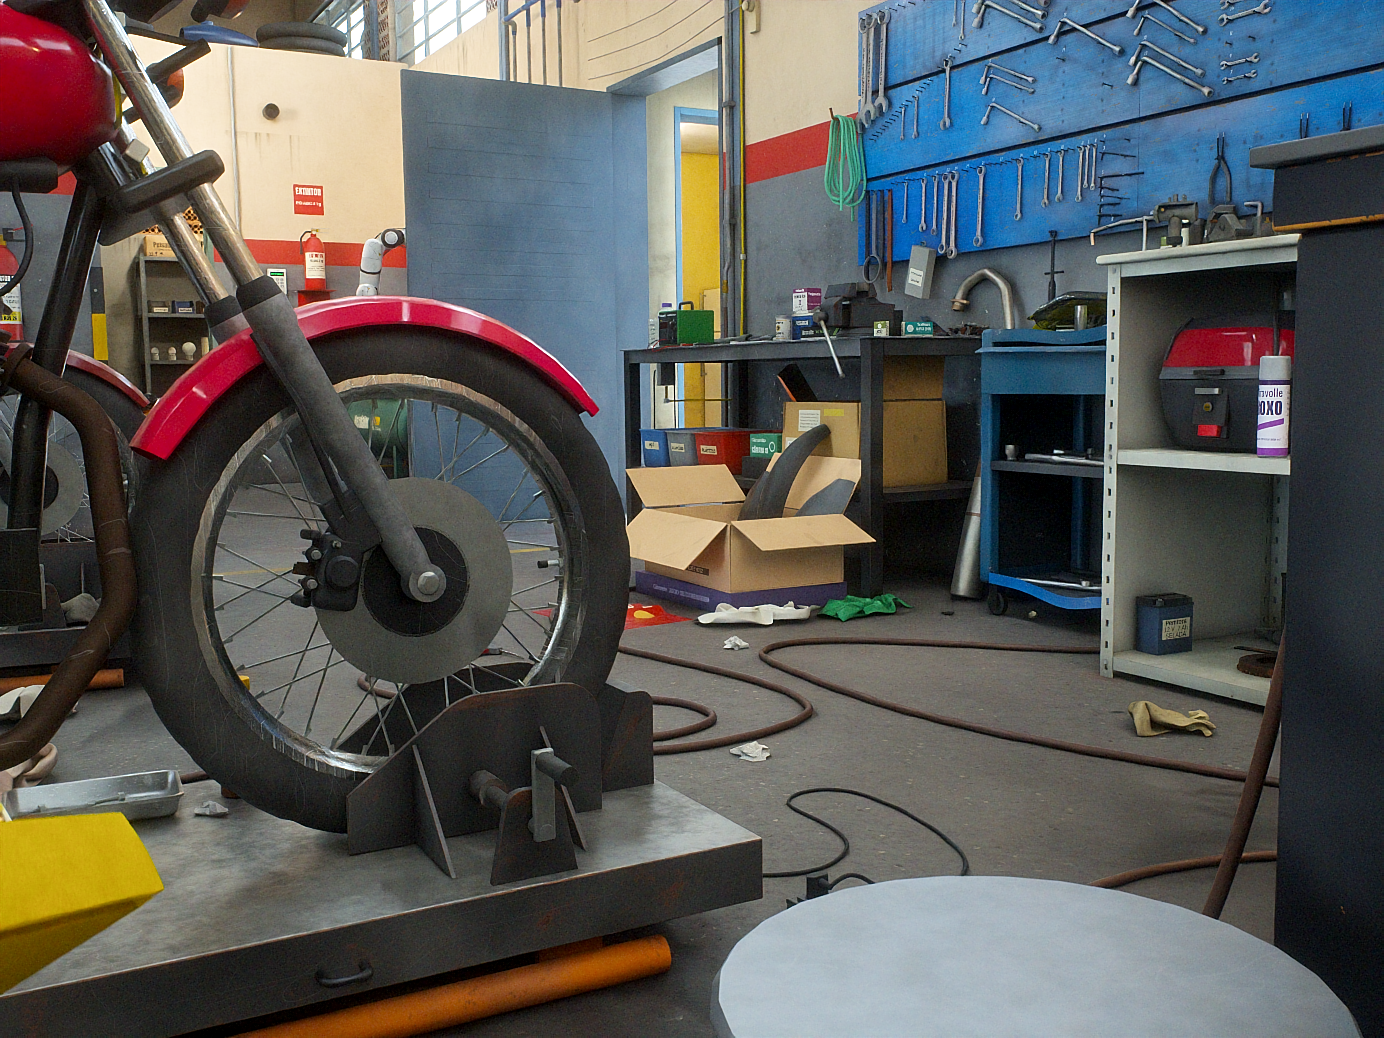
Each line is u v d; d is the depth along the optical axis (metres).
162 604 1.444
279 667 3.287
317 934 1.337
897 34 4.630
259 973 1.312
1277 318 2.767
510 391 1.642
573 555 1.713
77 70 1.327
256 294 1.413
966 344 4.152
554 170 6.558
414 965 1.390
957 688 2.982
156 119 1.366
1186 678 2.879
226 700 1.491
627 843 1.576
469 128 6.316
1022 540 3.938
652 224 6.989
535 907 1.452
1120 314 3.022
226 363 1.459
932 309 4.645
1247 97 3.452
